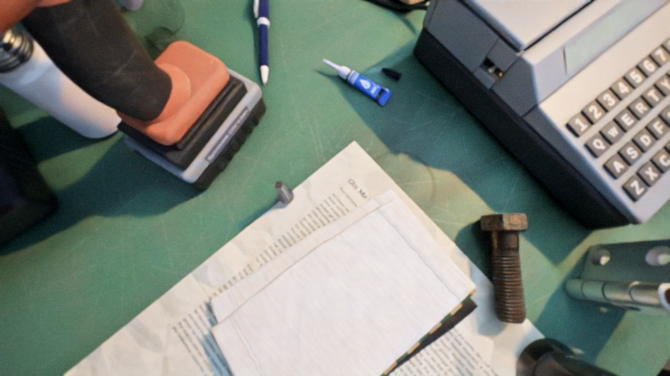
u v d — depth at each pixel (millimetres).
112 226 263
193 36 325
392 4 336
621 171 225
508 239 239
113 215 266
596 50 242
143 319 242
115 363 232
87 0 130
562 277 259
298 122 297
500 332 245
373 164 286
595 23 233
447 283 239
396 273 240
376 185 280
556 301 254
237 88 239
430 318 229
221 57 318
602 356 242
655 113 242
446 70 290
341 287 236
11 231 240
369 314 231
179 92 204
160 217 267
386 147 292
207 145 241
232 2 340
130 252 257
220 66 221
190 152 225
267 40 316
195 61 221
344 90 309
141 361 233
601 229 254
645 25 260
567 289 254
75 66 144
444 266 243
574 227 273
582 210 257
